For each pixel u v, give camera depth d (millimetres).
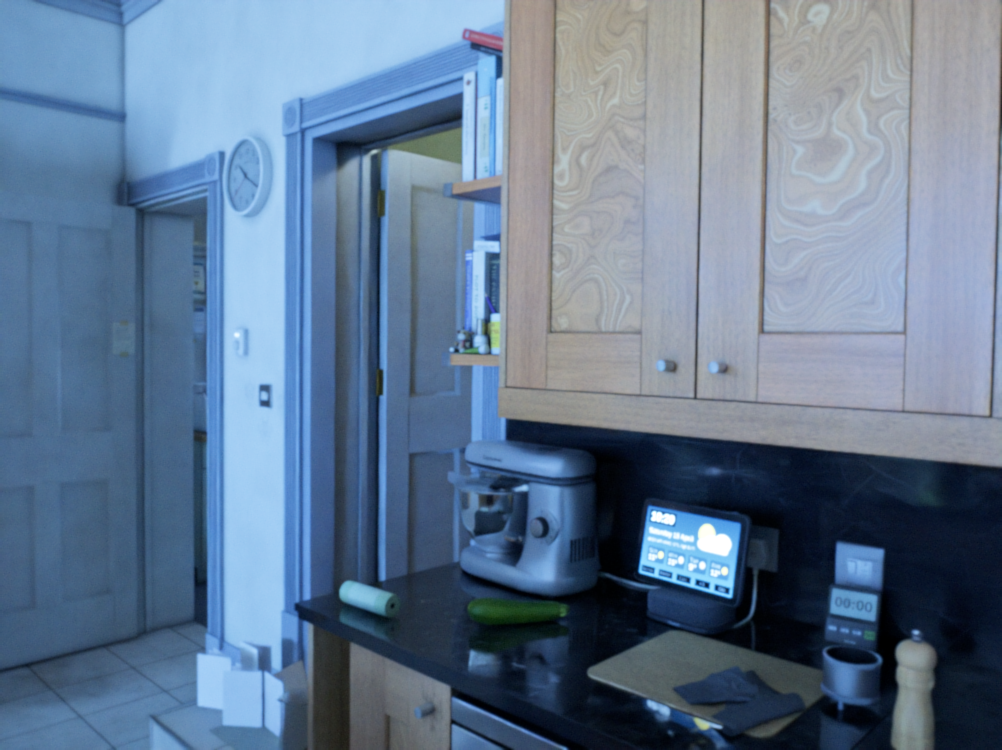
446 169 3158
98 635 3733
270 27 2937
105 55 3812
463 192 1873
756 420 1288
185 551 4081
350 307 2922
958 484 1373
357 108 2540
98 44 3787
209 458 3283
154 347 3930
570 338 1551
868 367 1166
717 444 1691
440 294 3178
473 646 1429
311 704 1657
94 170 3798
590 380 1519
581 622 1561
